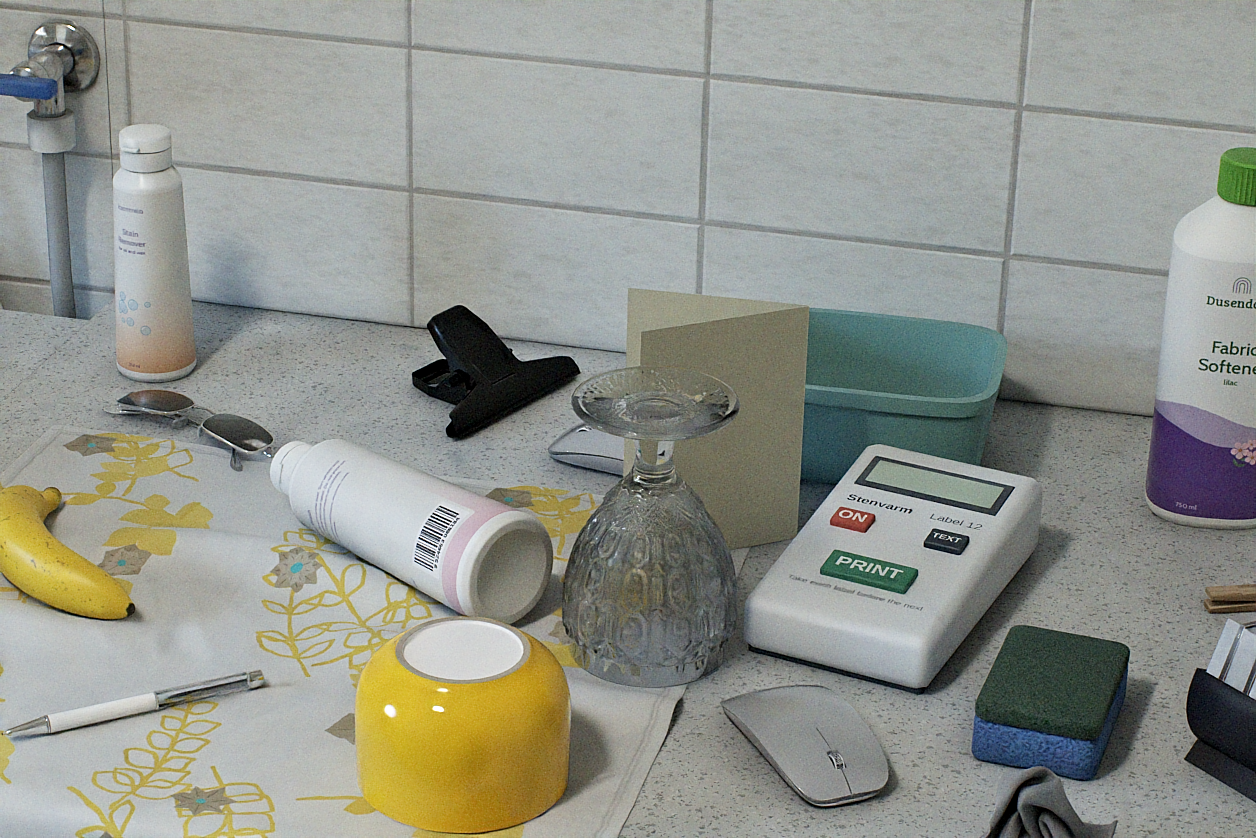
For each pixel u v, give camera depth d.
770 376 1.629
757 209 1.857
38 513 1.643
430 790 1.382
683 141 1.851
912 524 1.605
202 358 1.901
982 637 1.582
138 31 1.914
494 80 1.866
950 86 1.792
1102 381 1.847
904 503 1.625
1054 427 1.833
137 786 1.422
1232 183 1.636
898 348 1.815
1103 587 1.638
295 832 1.383
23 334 1.931
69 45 1.921
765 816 1.413
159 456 1.763
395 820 1.399
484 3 1.845
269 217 1.947
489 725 1.372
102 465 1.750
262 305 1.976
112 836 1.391
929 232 1.835
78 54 1.923
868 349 1.820
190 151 1.941
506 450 1.784
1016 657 1.498
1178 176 1.779
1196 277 1.647
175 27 1.906
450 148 1.893
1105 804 1.430
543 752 1.393
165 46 1.914
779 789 1.436
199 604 1.594
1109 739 1.487
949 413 1.700
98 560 1.637
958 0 1.768
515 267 1.917
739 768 1.453
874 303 1.864
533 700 1.386
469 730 1.370
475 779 1.378
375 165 1.912
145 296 1.837
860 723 1.460
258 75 1.906
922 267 1.846
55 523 1.679
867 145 1.821
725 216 1.865
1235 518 1.702
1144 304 1.819
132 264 1.830
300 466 1.649
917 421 1.709
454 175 1.900
